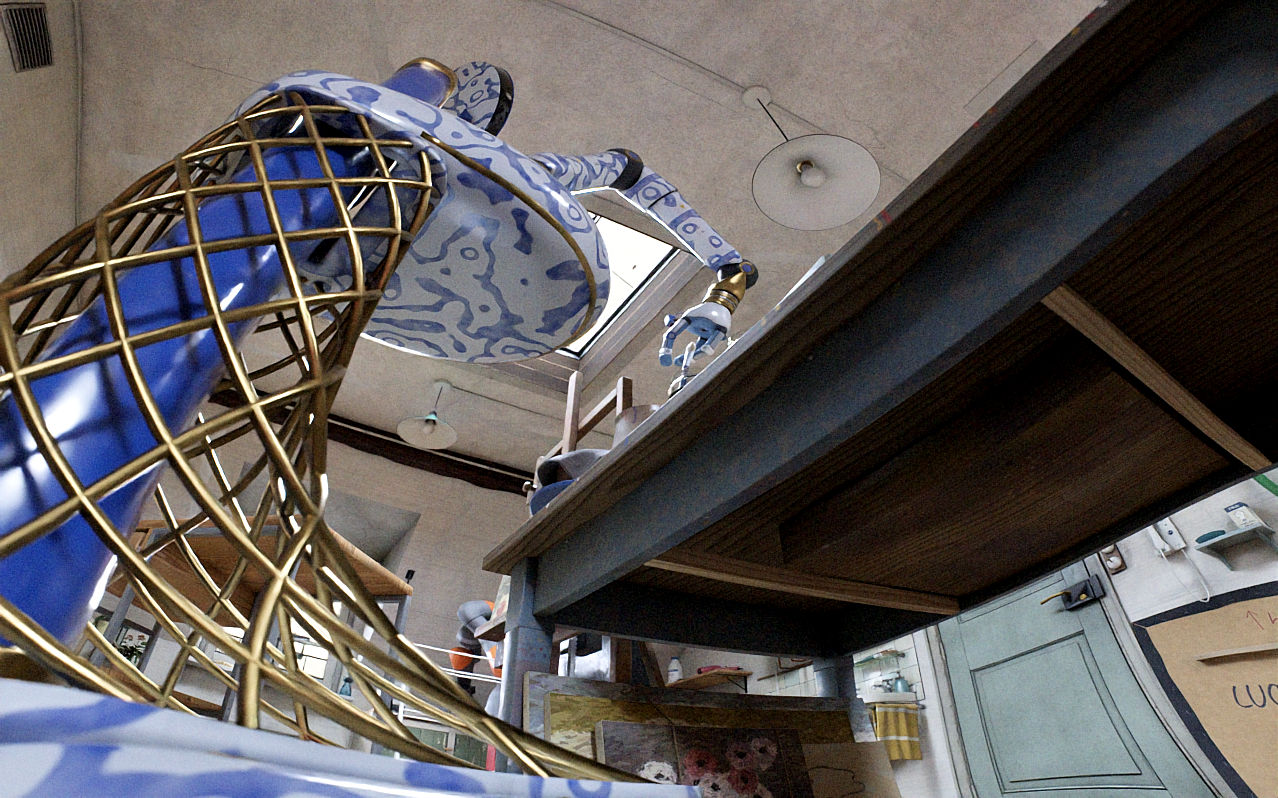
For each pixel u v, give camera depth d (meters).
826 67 1.926
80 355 0.249
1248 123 0.294
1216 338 0.584
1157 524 1.915
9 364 0.221
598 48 1.912
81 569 0.241
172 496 3.116
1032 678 2.062
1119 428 0.582
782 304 0.602
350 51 1.886
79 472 0.258
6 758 0.129
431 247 0.685
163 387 0.325
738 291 1.175
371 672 0.355
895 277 0.546
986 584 0.910
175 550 1.564
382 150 0.591
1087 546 0.794
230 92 1.969
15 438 0.244
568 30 1.859
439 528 3.658
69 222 2.308
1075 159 0.400
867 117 2.067
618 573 0.775
